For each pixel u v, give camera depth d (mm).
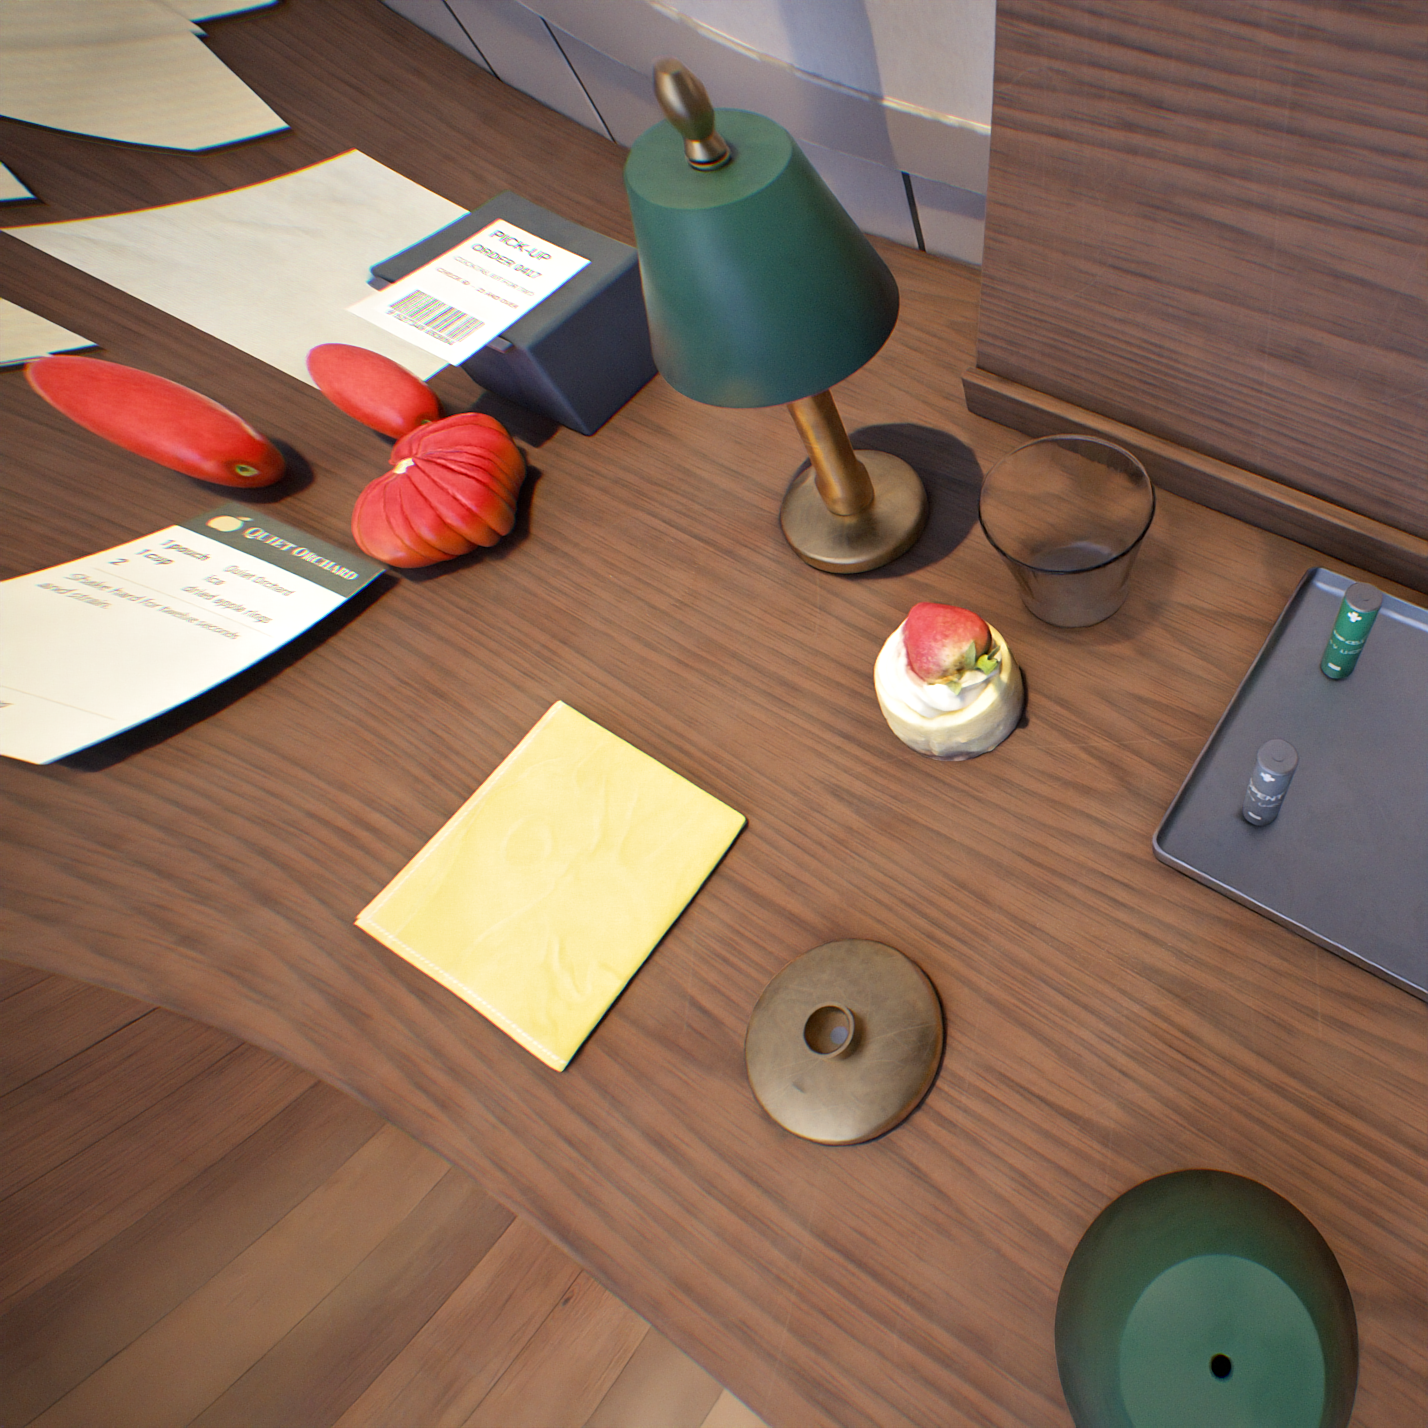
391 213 711
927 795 467
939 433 584
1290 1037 404
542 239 579
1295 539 526
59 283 655
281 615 526
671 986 428
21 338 628
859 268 390
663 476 580
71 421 606
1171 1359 286
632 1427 1064
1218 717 479
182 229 686
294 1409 1115
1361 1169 378
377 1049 422
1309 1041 403
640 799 465
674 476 579
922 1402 348
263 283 670
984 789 467
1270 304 463
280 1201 1205
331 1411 1109
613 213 717
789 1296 367
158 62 748
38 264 660
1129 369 524
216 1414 1126
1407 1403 340
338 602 529
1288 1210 360
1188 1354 286
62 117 714
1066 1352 337
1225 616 508
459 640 529
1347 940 420
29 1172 1255
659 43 649
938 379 607
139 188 699
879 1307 363
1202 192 446
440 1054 419
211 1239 1197
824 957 414
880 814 463
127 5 766
